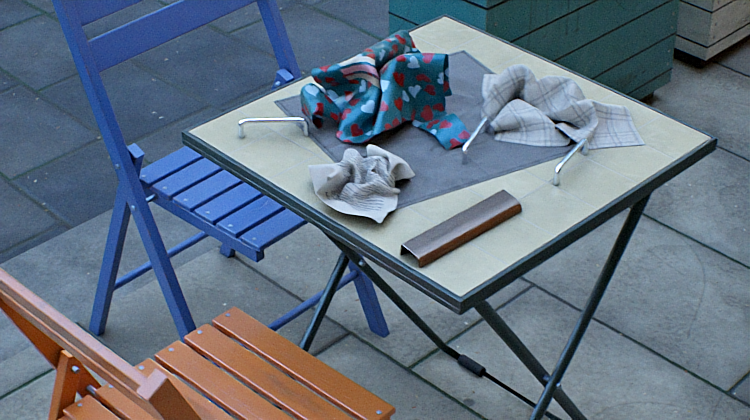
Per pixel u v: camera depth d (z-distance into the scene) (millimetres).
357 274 2757
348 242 1874
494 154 2031
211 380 1993
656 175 1980
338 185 1932
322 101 2066
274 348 2054
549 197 1935
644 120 2115
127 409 1940
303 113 2115
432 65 2062
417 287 1794
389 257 1817
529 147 2047
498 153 2033
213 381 1991
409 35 2207
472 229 1847
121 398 1960
